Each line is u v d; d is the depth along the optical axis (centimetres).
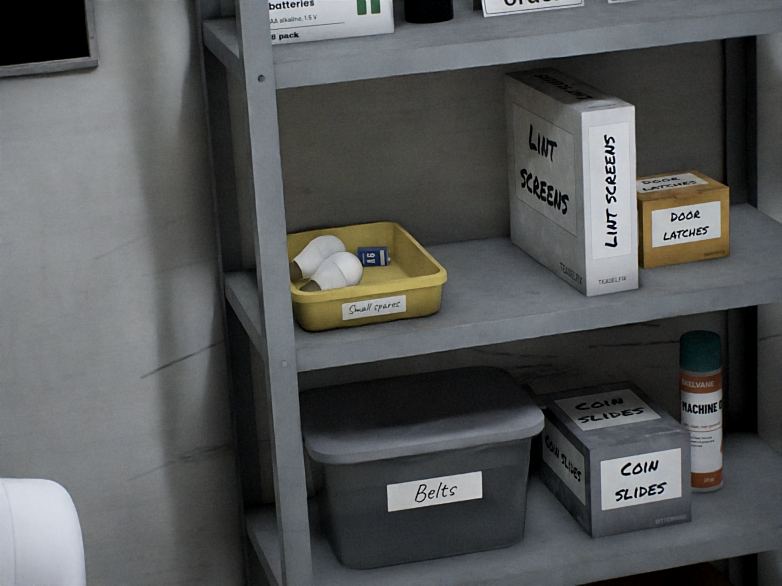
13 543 87.4
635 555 285.2
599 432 292.5
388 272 291.6
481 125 303.2
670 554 286.6
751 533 289.1
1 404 296.9
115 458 303.8
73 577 88.3
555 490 305.1
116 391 300.8
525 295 278.7
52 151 288.1
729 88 310.3
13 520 88.0
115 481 304.8
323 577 284.4
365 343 265.6
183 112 291.2
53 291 294.0
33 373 296.8
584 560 284.2
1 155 286.4
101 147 289.7
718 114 312.4
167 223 295.3
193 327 300.9
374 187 301.7
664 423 294.1
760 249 292.1
